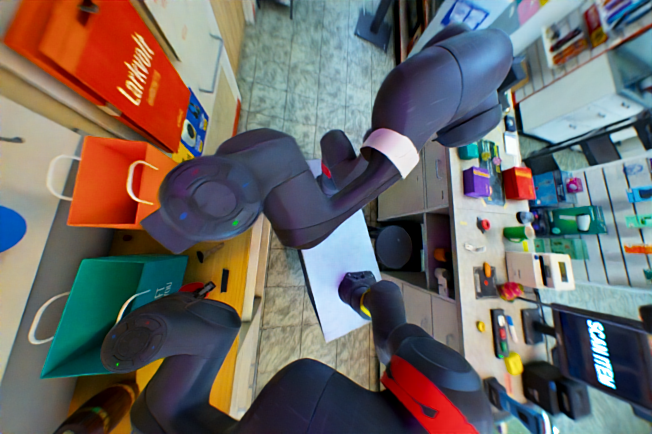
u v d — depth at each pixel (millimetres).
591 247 1574
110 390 438
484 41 197
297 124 1715
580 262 1626
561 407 753
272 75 1720
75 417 379
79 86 379
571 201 1606
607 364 683
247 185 146
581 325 745
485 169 922
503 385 813
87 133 435
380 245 1080
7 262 322
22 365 359
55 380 415
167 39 577
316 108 1801
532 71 2555
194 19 795
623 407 2431
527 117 2580
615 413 2365
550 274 812
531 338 889
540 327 888
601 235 1530
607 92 1927
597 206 1470
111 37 408
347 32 2075
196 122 882
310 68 1855
